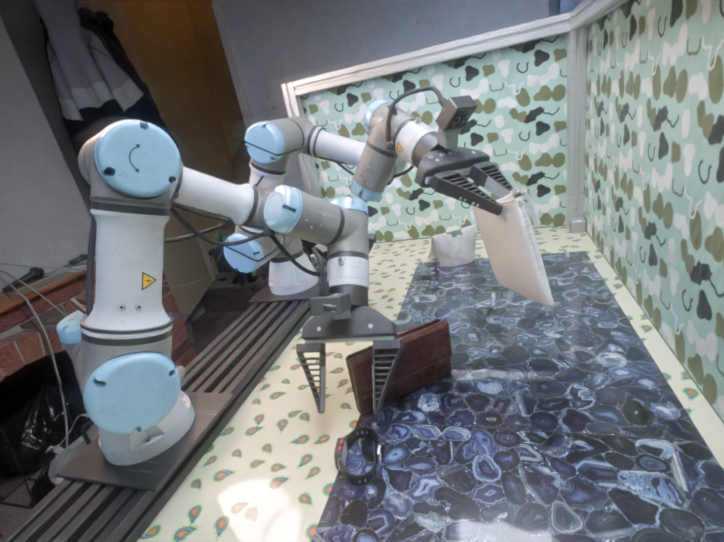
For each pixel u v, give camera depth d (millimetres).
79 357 461
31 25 2147
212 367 755
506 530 415
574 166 1107
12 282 1664
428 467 505
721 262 465
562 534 401
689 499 409
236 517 491
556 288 866
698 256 516
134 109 1997
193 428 591
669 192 588
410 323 846
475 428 548
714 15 447
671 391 543
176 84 3157
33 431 1691
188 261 2832
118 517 475
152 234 423
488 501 448
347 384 695
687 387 545
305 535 453
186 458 576
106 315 413
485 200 527
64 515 493
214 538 471
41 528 488
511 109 1126
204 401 649
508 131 1151
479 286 945
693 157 513
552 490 445
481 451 512
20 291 1598
